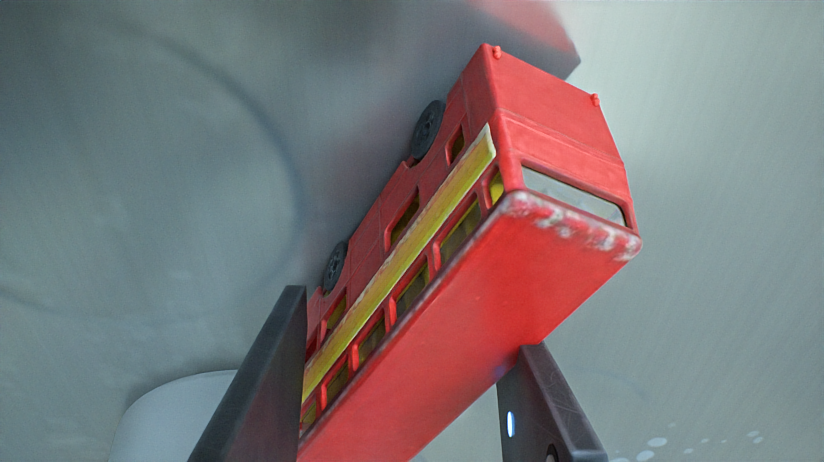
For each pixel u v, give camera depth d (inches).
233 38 4.79
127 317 6.96
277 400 4.61
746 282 7.08
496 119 4.09
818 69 5.24
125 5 4.58
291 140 5.46
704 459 10.03
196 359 7.55
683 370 8.24
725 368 8.26
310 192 5.87
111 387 7.86
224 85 5.06
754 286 7.14
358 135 5.46
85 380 7.73
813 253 6.80
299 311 5.62
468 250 3.99
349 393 5.03
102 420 8.36
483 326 4.50
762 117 5.54
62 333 7.09
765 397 8.82
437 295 4.24
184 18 4.67
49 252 6.22
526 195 3.73
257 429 3.96
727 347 7.94
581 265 4.11
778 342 7.92
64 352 7.33
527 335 4.59
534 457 4.18
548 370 4.25
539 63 5.07
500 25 4.83
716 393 8.68
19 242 6.11
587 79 5.19
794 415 9.21
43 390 7.83
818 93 5.40
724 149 5.77
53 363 7.46
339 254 6.19
